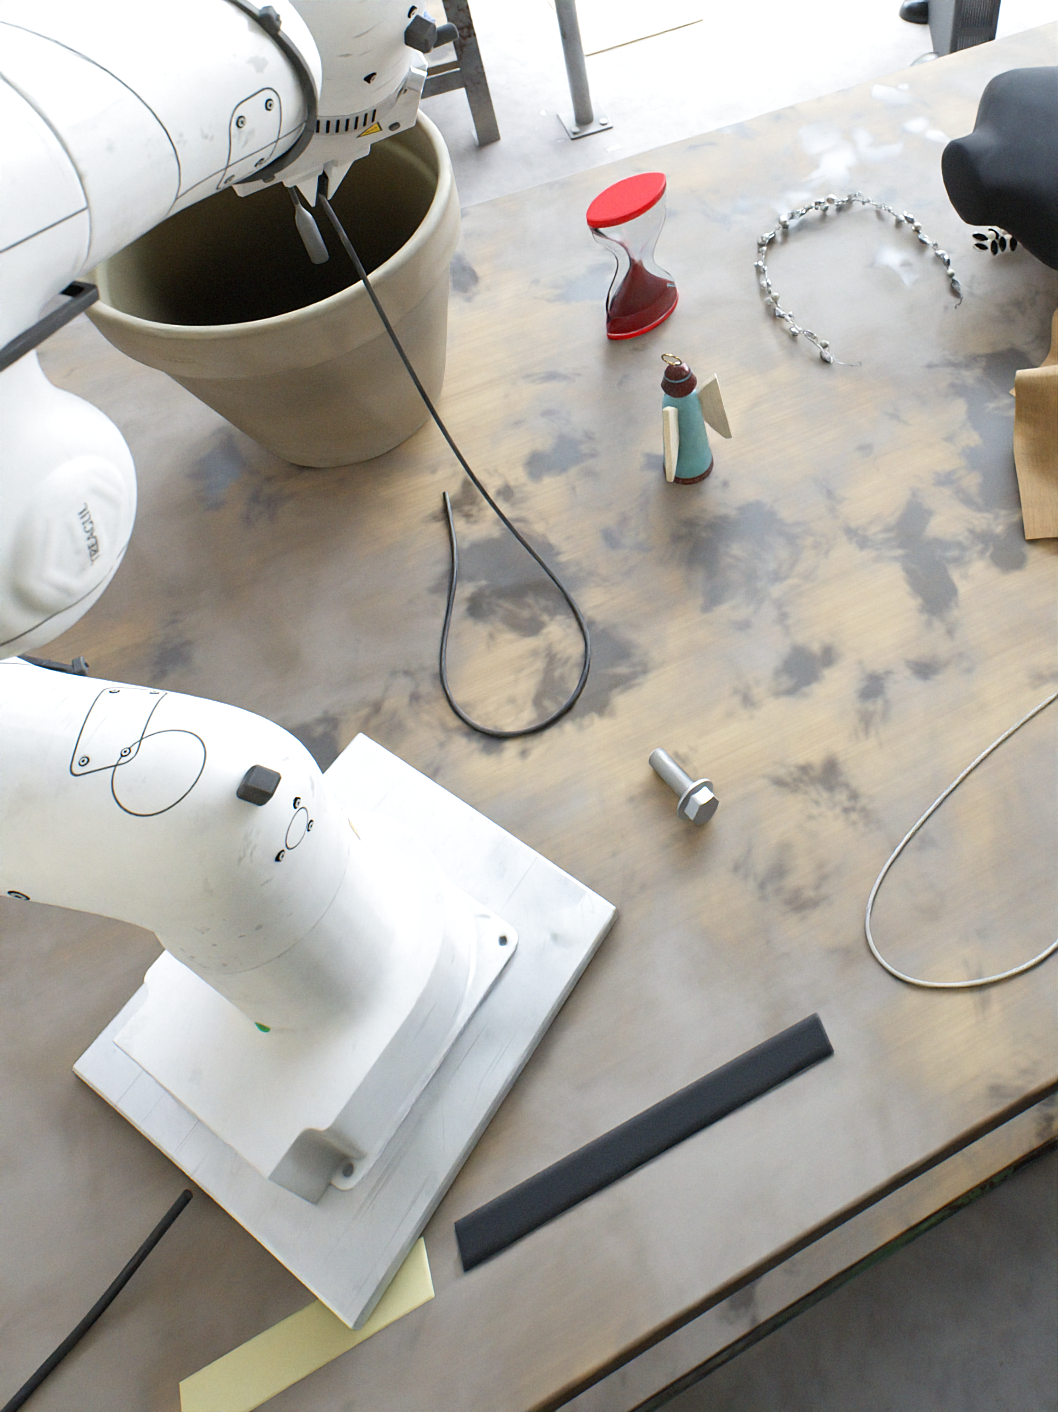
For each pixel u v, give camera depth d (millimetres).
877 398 953
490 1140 643
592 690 798
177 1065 591
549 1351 591
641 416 946
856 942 697
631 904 713
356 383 820
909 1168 632
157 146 353
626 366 980
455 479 911
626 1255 612
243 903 479
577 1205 625
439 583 853
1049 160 972
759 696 793
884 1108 647
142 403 966
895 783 754
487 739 779
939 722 779
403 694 800
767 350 989
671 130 2438
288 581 858
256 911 488
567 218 1098
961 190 977
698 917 707
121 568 869
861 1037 668
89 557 347
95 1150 648
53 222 318
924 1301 1240
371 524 887
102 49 342
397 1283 608
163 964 619
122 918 476
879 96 1206
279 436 859
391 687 804
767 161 1145
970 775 757
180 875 460
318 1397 584
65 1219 630
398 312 784
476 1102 642
